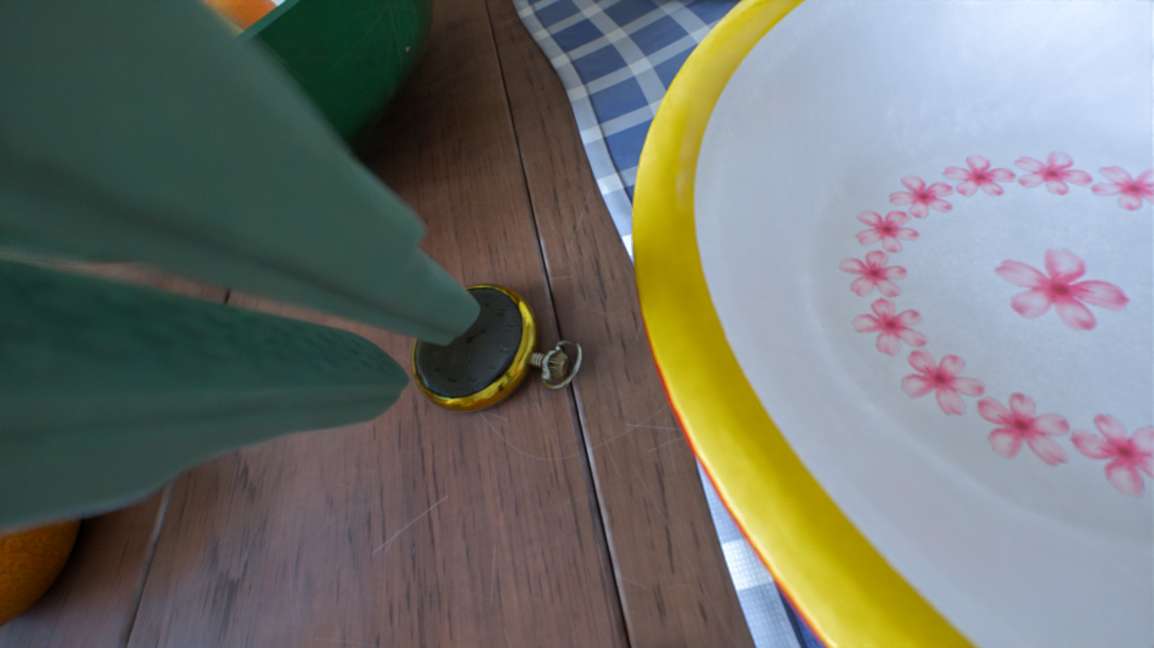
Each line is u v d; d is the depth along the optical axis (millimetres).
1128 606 52
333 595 99
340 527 107
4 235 108
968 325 85
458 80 201
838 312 93
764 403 52
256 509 116
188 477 128
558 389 101
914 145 107
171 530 120
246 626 101
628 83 163
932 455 75
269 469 122
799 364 71
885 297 92
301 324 51
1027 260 88
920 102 103
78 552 125
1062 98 97
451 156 173
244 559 110
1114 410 73
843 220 104
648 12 184
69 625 114
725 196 78
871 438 68
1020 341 81
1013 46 96
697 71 82
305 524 110
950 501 63
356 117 139
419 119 194
